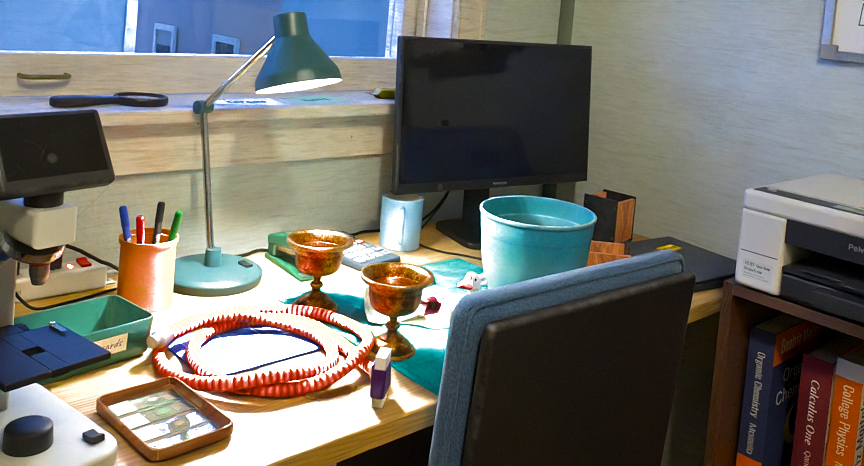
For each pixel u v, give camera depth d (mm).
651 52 1907
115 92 1443
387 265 1188
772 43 1708
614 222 1749
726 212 1768
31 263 778
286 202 1589
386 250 1547
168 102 1428
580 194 2036
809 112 1652
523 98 1786
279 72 1205
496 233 1260
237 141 1487
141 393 969
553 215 1396
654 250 1684
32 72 1346
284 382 1006
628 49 1951
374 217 1744
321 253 1239
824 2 1637
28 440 783
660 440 1205
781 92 1692
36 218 762
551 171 1833
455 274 1493
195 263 1364
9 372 753
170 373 1006
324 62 1234
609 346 1077
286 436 919
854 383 1321
